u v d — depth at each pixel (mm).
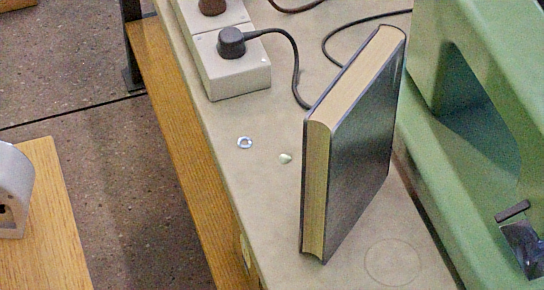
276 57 1425
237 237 1829
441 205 1194
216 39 1384
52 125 2351
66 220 1053
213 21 1405
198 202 1967
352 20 1472
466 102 1274
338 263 1214
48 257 1024
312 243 1204
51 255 1026
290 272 1206
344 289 1192
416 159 1237
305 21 1471
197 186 1991
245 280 1857
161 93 2142
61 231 1044
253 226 1247
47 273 1012
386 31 1127
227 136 1336
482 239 1160
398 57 1121
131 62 2370
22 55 2492
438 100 1256
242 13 1415
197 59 1386
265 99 1377
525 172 1053
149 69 2185
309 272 1206
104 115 2371
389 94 1148
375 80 1080
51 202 1067
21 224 1034
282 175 1296
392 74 1127
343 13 1481
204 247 1903
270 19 1473
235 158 1313
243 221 1253
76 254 1027
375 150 1192
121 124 2353
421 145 1247
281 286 1194
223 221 1939
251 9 1486
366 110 1097
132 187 2240
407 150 1253
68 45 2513
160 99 2132
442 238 1208
